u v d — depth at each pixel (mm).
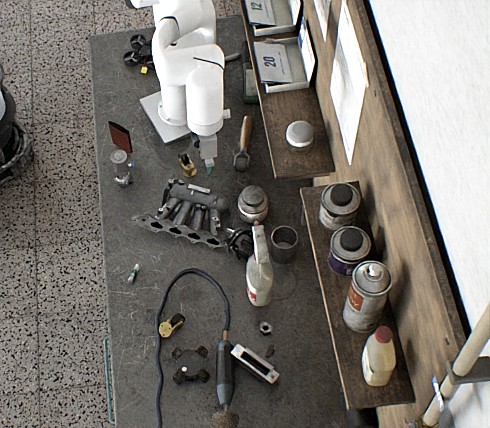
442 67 1272
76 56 3931
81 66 3897
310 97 2140
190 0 1880
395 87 1539
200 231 2321
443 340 1333
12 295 3332
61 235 3449
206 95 1743
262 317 2232
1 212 3536
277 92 2159
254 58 2224
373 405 1551
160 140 2557
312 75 2177
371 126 1625
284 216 2380
